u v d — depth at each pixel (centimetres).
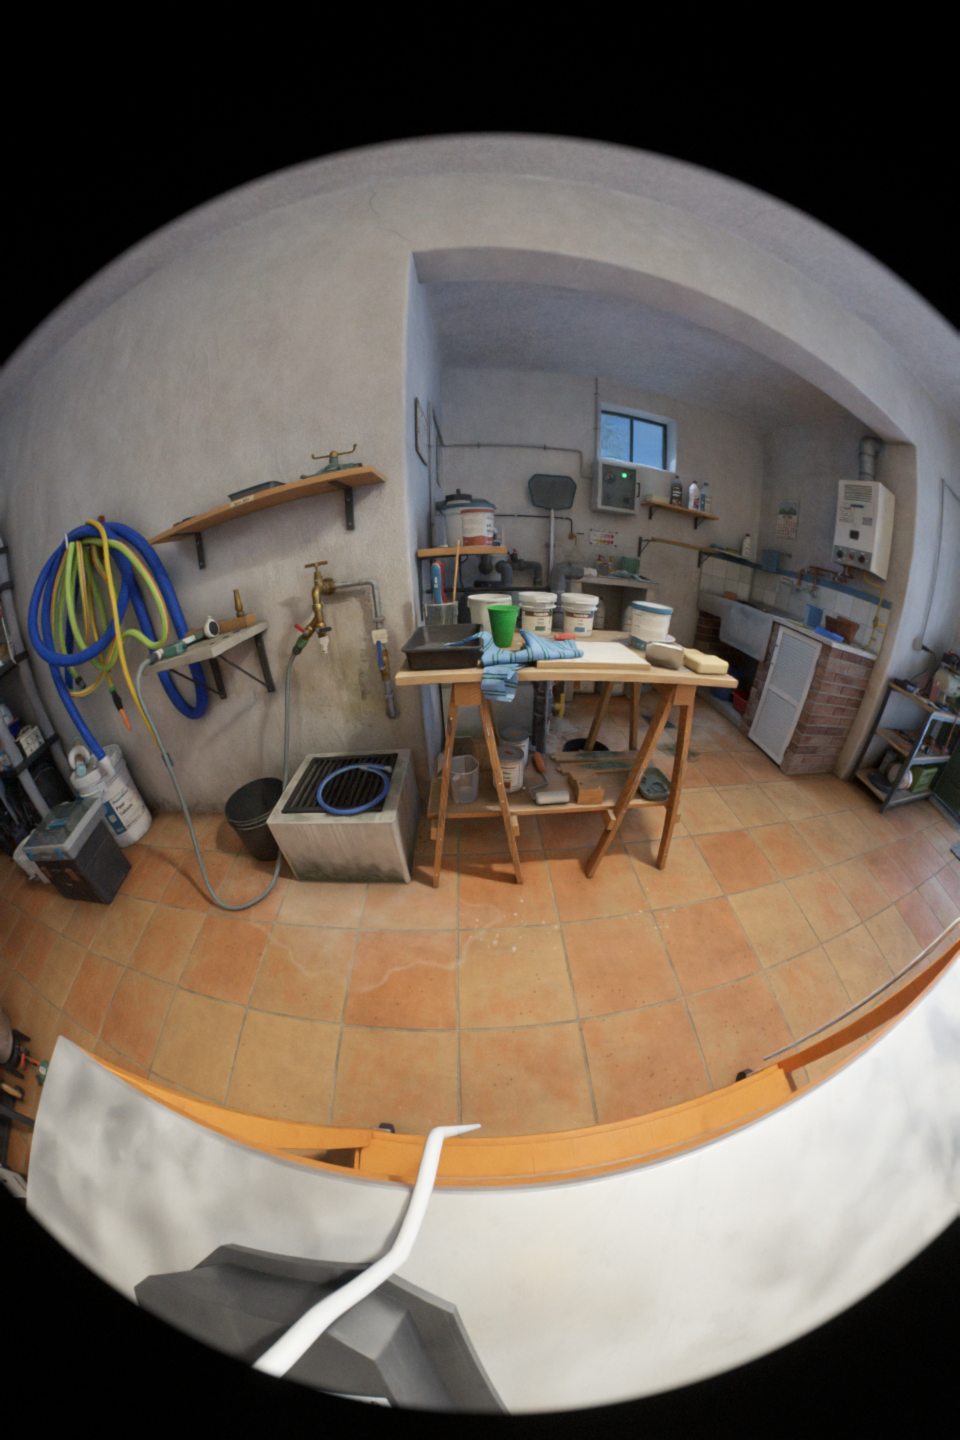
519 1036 76.6
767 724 185.3
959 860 89.9
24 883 78.5
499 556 184.1
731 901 106.7
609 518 206.3
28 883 80.0
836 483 108.9
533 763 126.3
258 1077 58.5
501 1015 81.7
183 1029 62.6
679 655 75.7
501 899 114.2
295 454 70.3
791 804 148.7
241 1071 58.4
